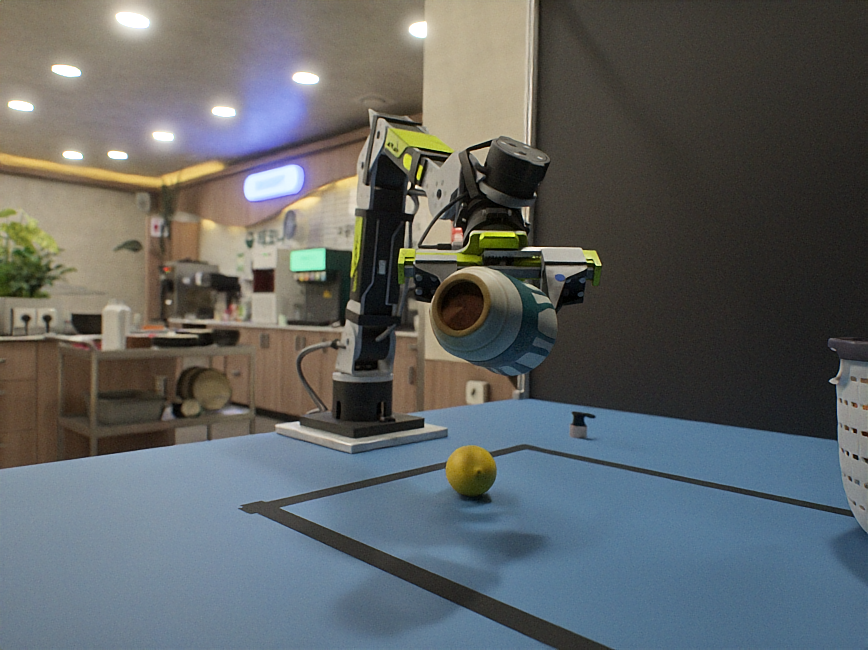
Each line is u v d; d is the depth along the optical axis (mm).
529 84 1450
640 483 748
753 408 1131
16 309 3045
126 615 403
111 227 8554
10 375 2959
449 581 464
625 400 1303
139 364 3381
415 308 5036
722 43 1167
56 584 445
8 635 376
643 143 1275
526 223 681
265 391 6071
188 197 8284
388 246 939
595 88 1350
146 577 460
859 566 510
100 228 8455
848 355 529
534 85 1450
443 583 460
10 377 2959
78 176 8062
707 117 1186
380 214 914
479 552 522
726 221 1163
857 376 527
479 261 589
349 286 5714
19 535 537
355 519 597
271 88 4968
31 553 499
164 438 3534
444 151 804
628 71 1297
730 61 1157
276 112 5575
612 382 1323
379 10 3636
